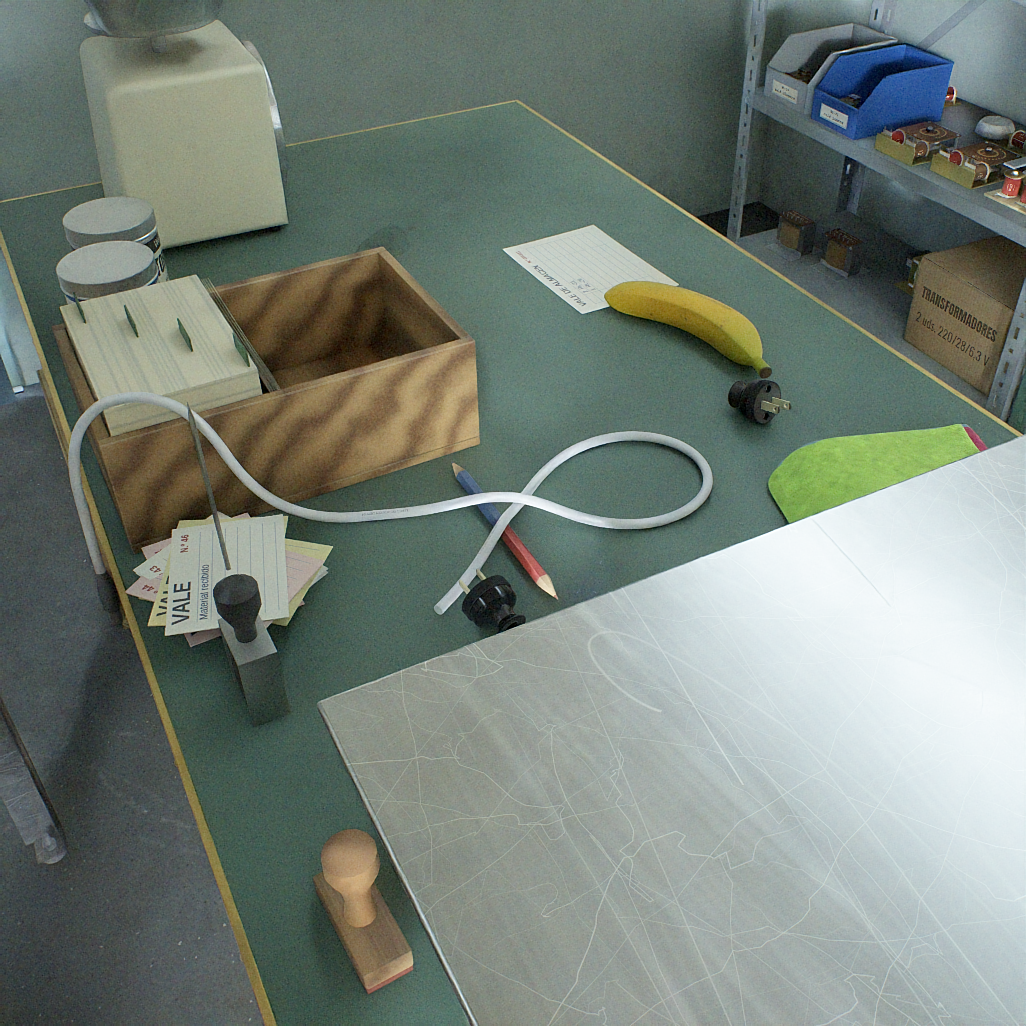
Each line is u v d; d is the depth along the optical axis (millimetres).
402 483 798
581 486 792
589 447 822
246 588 583
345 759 303
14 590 2038
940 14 2492
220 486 745
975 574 354
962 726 307
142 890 1557
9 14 2137
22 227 1141
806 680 321
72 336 755
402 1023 495
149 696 1834
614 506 774
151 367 722
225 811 584
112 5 936
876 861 275
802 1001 248
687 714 312
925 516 377
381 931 510
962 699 315
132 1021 1413
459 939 261
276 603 667
